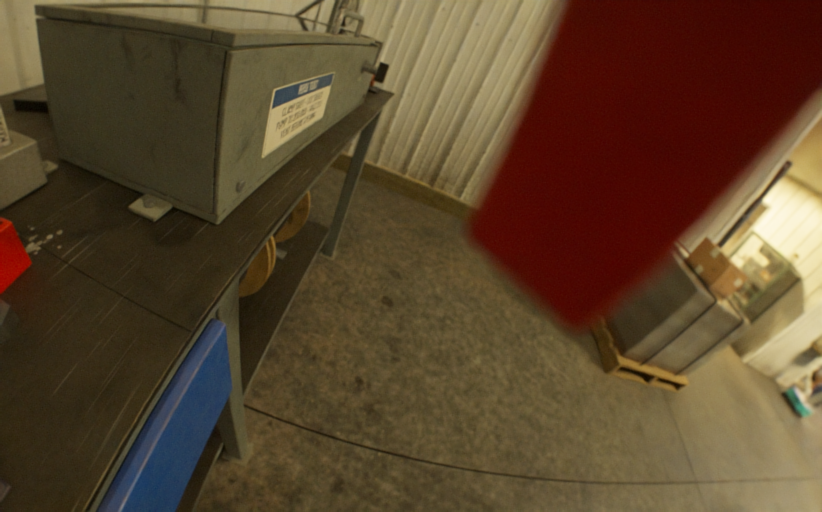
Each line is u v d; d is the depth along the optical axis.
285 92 0.322
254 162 0.328
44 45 0.182
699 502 1.086
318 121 0.505
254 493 0.734
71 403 0.133
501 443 1.133
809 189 2.462
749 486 1.256
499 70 1.754
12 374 0.121
